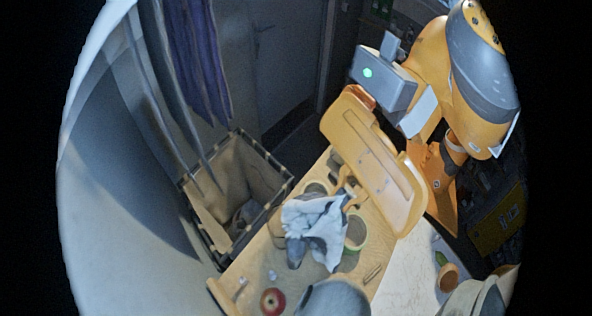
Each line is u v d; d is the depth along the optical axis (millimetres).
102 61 154
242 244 687
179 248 338
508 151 555
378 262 405
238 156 991
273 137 1624
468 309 127
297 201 339
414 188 169
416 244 421
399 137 1771
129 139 310
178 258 295
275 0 771
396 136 1775
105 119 166
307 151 1743
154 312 114
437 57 115
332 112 248
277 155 1708
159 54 193
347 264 406
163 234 287
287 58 1185
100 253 69
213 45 311
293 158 1695
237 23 617
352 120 229
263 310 308
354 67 102
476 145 97
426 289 350
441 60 112
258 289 373
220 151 869
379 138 202
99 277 54
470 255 1127
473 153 112
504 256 687
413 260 398
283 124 1649
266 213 735
